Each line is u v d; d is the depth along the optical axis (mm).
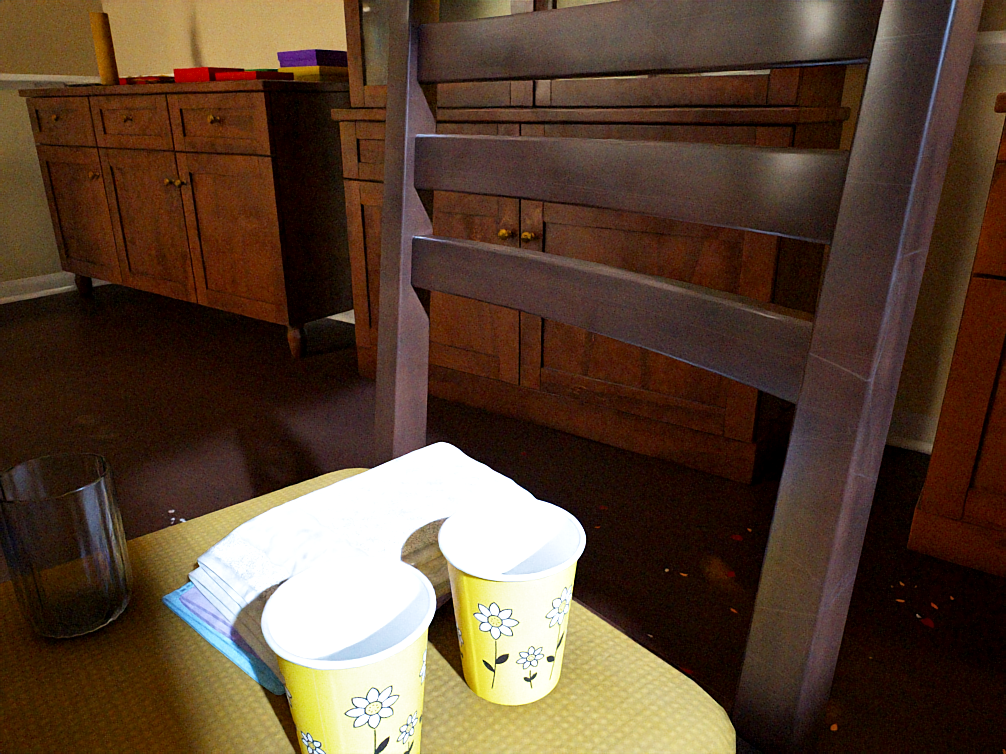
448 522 409
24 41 3038
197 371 2318
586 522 1464
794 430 379
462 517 421
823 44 358
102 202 2819
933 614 1195
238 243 2397
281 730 387
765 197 395
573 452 1762
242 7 2730
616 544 1390
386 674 319
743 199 407
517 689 398
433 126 628
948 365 1693
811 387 369
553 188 528
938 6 307
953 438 1260
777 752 411
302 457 1742
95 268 3004
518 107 1735
